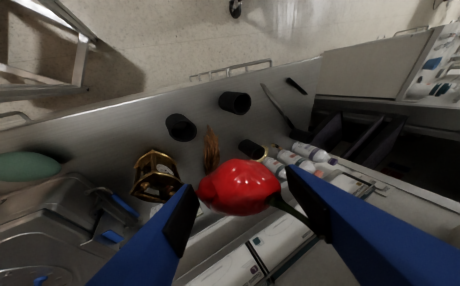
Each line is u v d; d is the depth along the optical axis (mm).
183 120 271
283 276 369
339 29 1621
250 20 1118
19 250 198
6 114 363
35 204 210
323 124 1193
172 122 274
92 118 265
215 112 384
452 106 957
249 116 450
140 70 937
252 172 61
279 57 1410
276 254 361
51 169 241
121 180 348
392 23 2068
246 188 60
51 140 252
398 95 1157
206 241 481
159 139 345
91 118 264
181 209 62
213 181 64
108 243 268
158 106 309
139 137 321
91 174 309
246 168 62
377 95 1271
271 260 352
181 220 60
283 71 430
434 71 1226
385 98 1293
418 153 2273
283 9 1203
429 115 1012
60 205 222
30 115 798
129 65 899
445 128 978
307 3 1282
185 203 67
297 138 573
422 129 1060
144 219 442
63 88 597
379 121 940
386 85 1196
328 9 1421
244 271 343
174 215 56
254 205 63
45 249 214
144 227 51
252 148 431
